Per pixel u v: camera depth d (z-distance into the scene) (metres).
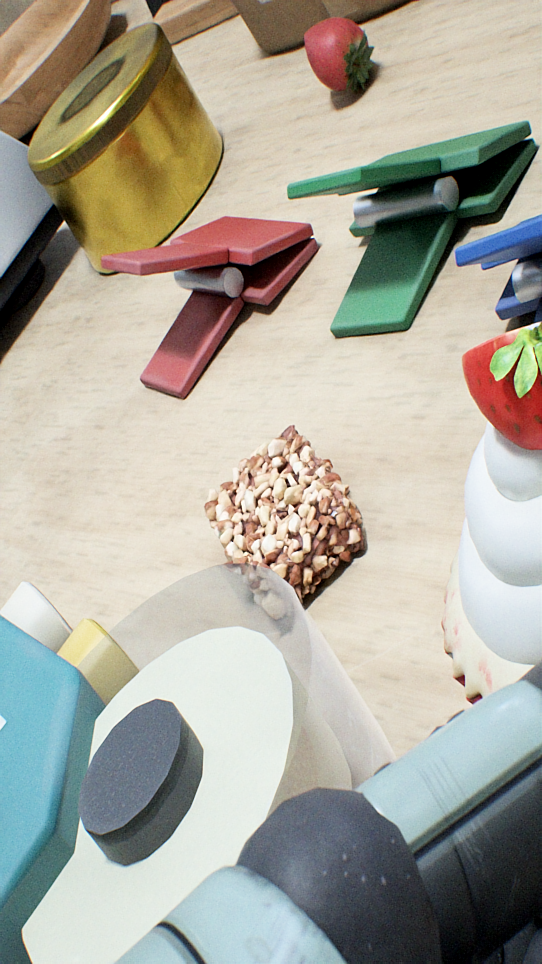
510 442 0.228
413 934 0.125
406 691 0.311
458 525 0.335
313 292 0.460
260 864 0.128
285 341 0.451
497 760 0.135
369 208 0.434
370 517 0.361
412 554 0.340
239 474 0.392
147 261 0.459
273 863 0.127
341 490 0.357
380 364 0.404
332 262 0.464
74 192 0.568
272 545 0.356
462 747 0.135
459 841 0.131
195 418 0.460
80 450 0.504
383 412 0.388
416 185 0.419
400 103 0.506
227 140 0.599
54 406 0.545
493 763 0.135
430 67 0.508
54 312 0.610
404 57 0.529
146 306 0.546
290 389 0.430
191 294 0.505
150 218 0.569
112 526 0.452
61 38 0.773
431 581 0.329
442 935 0.129
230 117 0.615
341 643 0.337
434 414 0.371
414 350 0.397
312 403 0.416
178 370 0.480
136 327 0.539
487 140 0.406
